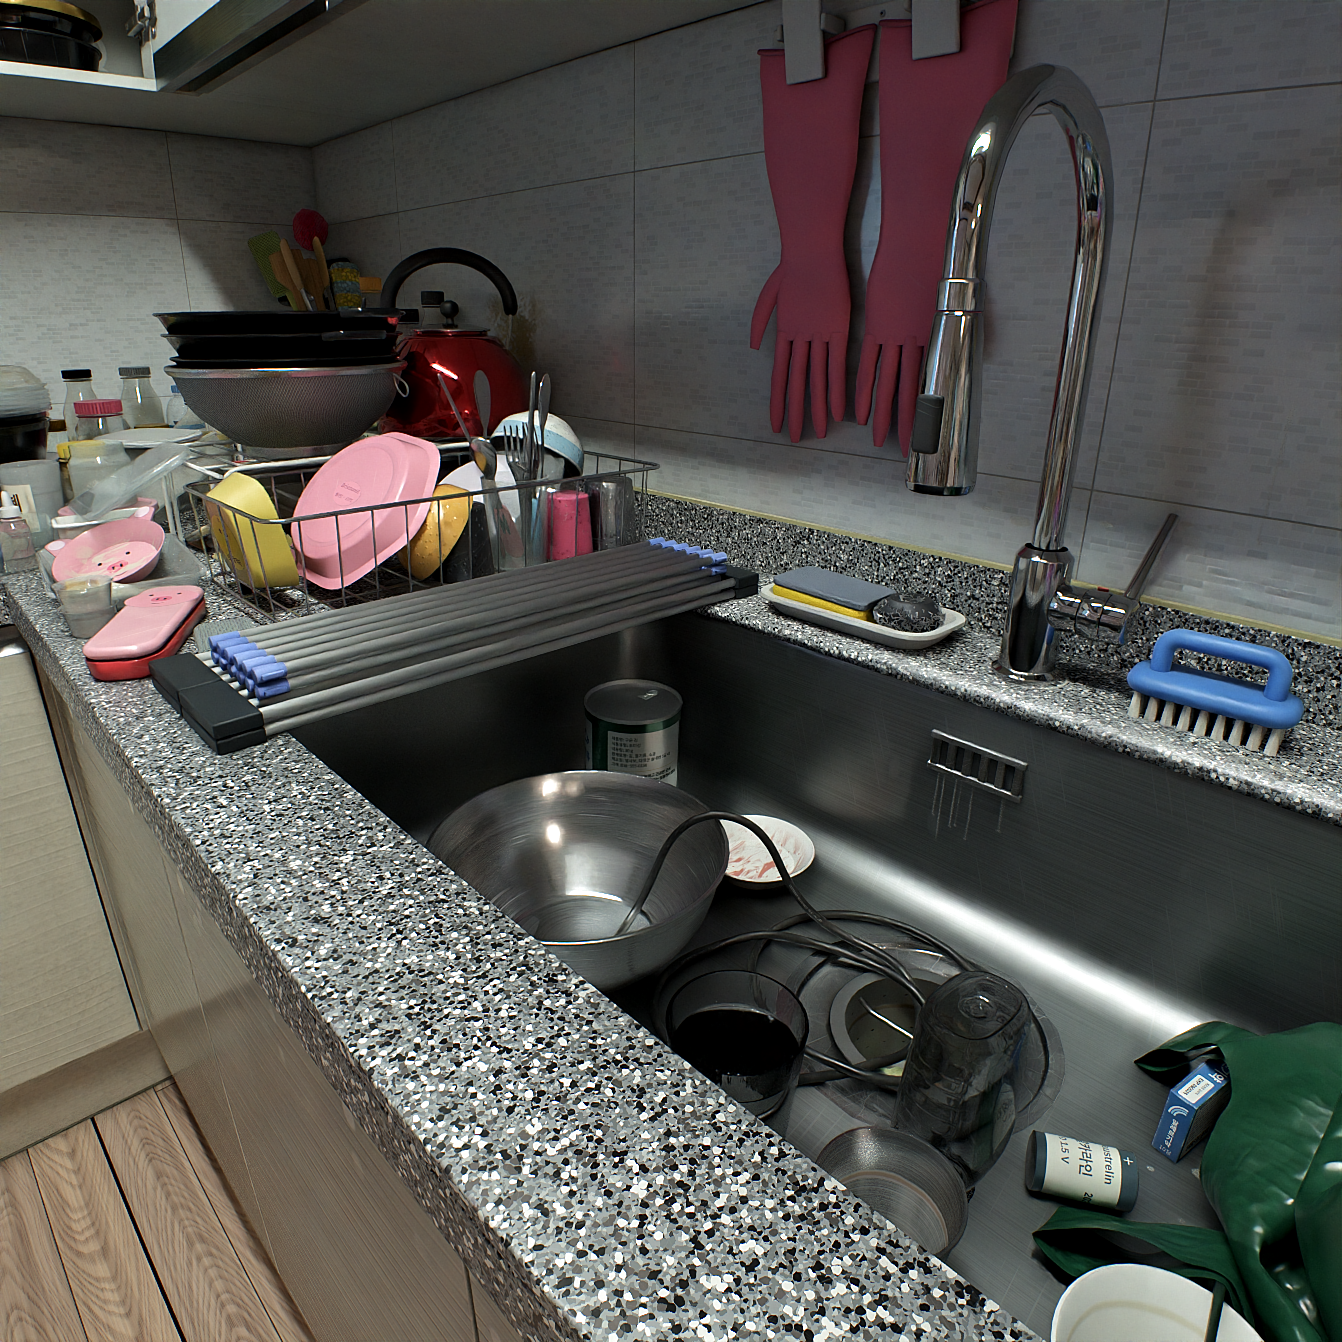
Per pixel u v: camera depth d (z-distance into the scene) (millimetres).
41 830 1063
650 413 1101
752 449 996
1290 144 573
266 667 604
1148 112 630
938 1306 254
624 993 663
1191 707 630
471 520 878
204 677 643
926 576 867
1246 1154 453
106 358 1438
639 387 1104
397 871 460
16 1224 1089
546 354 1222
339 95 1202
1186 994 626
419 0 837
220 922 477
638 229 1036
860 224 827
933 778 752
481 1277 301
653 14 879
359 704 644
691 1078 336
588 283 1123
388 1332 553
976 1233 483
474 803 739
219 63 1101
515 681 884
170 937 788
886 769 786
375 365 962
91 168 1344
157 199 1423
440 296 1309
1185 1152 524
